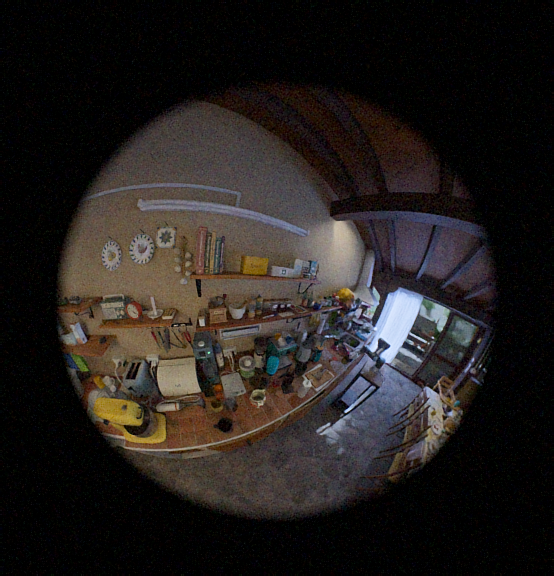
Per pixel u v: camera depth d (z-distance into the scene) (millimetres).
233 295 817
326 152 408
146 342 515
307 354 1078
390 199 461
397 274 1885
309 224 930
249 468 405
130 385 266
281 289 1033
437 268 751
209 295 719
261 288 923
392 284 1836
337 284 1539
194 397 547
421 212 295
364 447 509
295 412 629
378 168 325
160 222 378
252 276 638
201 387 615
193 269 602
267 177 578
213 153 321
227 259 702
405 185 329
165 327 566
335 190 887
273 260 886
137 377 338
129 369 338
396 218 538
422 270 982
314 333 1643
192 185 376
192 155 264
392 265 1532
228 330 813
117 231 212
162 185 272
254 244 759
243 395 691
